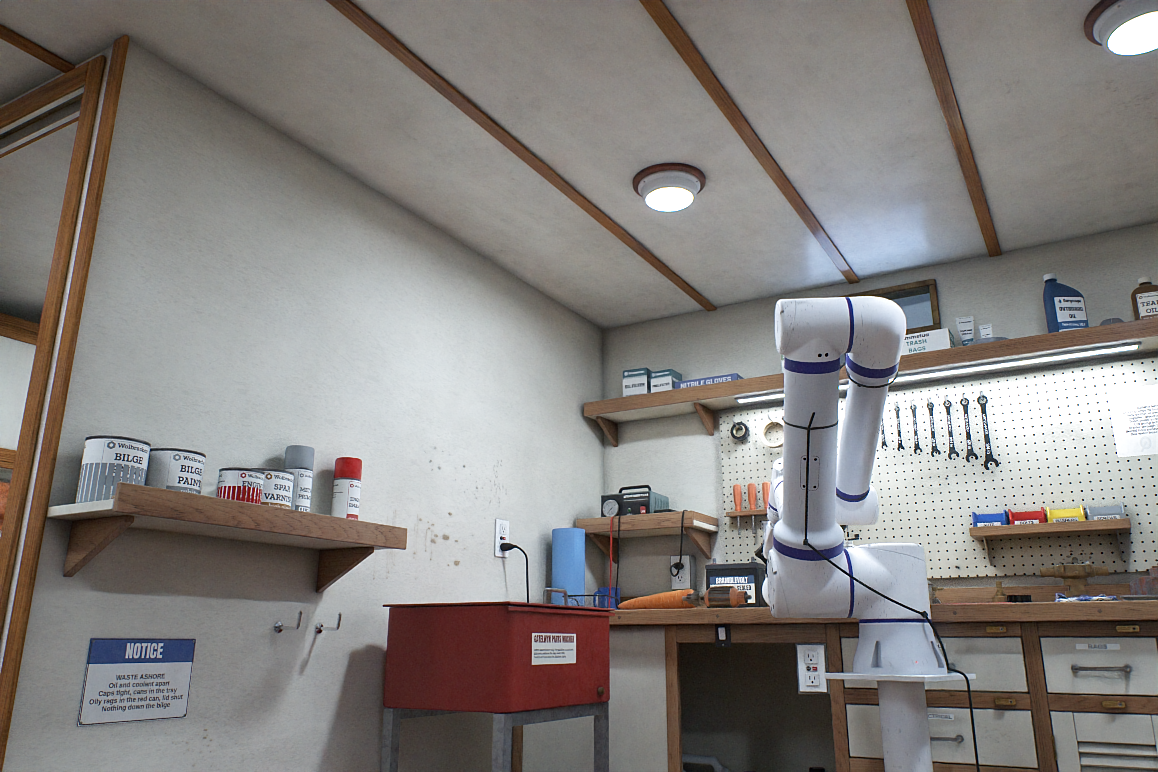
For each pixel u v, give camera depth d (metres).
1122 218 2.615
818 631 2.274
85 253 1.690
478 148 2.252
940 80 1.960
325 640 2.079
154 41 1.853
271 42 1.856
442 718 2.395
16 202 2.535
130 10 1.762
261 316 2.049
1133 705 1.905
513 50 1.879
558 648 2.137
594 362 3.448
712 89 1.993
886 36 1.833
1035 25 1.799
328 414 2.188
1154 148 2.245
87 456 1.569
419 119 2.128
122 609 1.662
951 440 2.737
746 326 3.235
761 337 3.194
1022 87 2.000
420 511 2.435
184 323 1.867
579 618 2.242
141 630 1.689
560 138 2.207
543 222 2.648
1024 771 1.975
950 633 2.118
